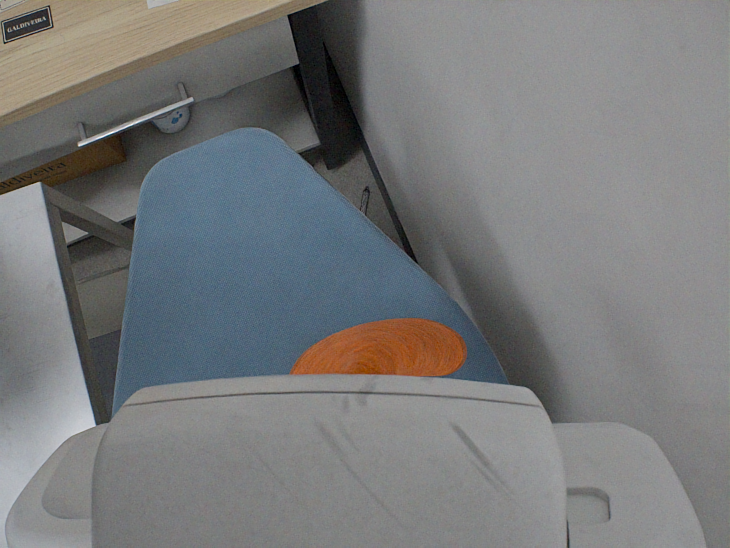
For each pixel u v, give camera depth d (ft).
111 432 0.253
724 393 1.083
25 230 2.479
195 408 0.260
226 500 0.241
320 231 2.025
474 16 1.562
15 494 2.298
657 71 0.919
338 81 4.851
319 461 0.243
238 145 2.071
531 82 1.389
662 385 1.329
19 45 2.405
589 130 1.212
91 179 4.266
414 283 2.001
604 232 1.328
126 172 4.279
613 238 1.296
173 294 1.981
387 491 0.241
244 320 1.971
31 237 2.475
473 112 1.893
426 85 2.315
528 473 0.245
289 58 3.041
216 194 2.041
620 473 0.575
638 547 0.474
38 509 0.485
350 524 0.240
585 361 1.777
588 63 1.110
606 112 1.119
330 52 4.737
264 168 2.059
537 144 1.501
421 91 2.427
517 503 0.243
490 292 2.640
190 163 2.057
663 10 0.845
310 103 3.732
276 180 2.052
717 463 1.204
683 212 1.001
